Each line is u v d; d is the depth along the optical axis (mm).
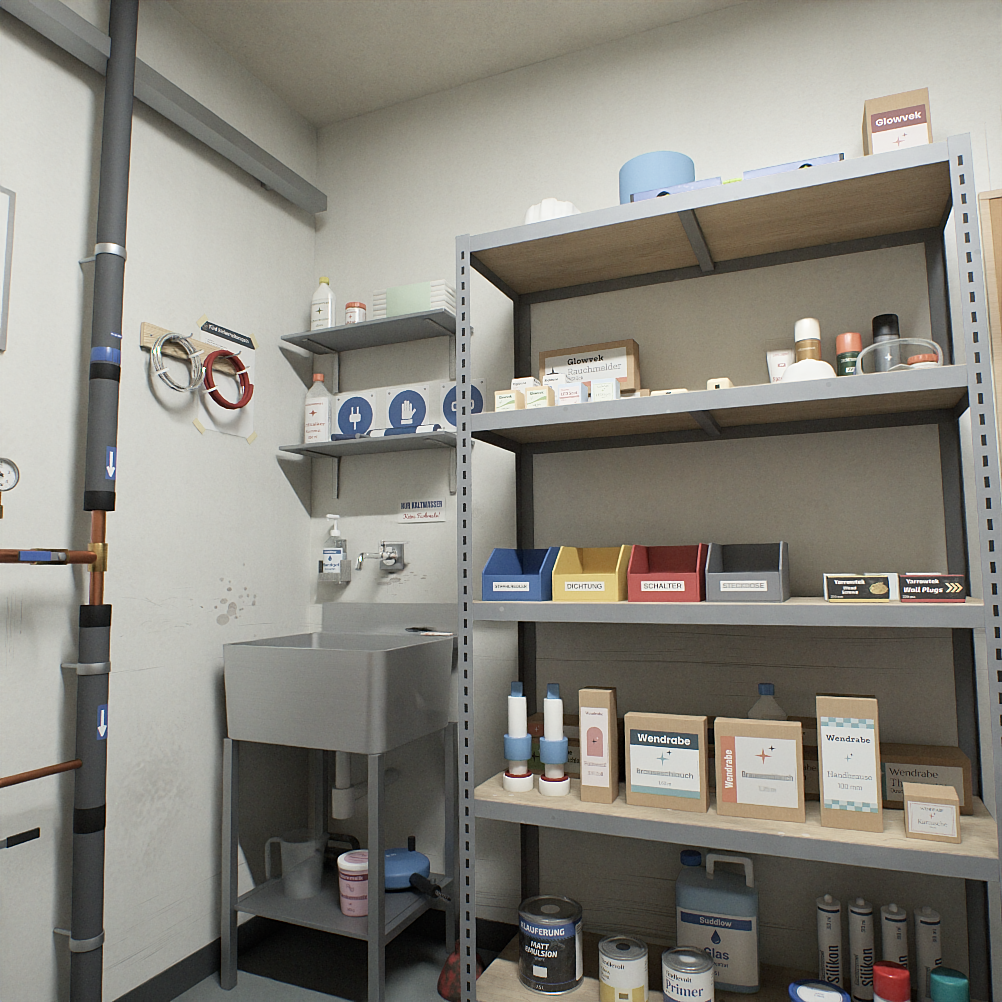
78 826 1490
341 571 2266
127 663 1742
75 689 1616
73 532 1631
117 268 1614
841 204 1628
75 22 1571
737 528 1869
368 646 2185
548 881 1988
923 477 1712
